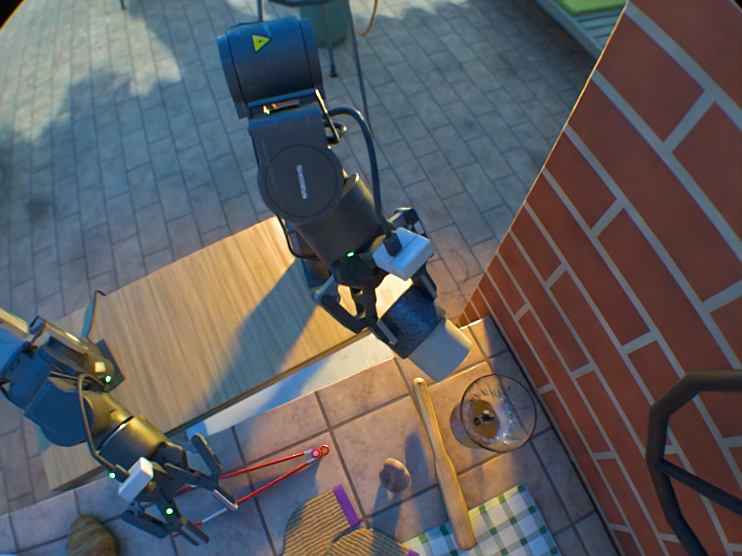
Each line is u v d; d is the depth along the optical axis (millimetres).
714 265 292
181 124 2102
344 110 290
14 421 1518
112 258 1799
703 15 216
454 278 1768
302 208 279
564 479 639
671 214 314
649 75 280
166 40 2387
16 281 1756
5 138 2110
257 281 793
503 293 664
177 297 780
